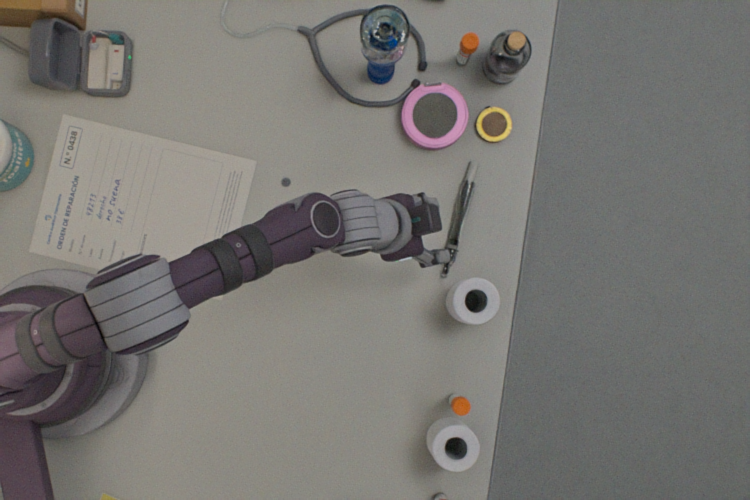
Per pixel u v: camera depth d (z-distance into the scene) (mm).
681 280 1726
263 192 1017
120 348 642
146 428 1023
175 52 1026
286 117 1016
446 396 1001
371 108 1010
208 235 1020
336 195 753
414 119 989
